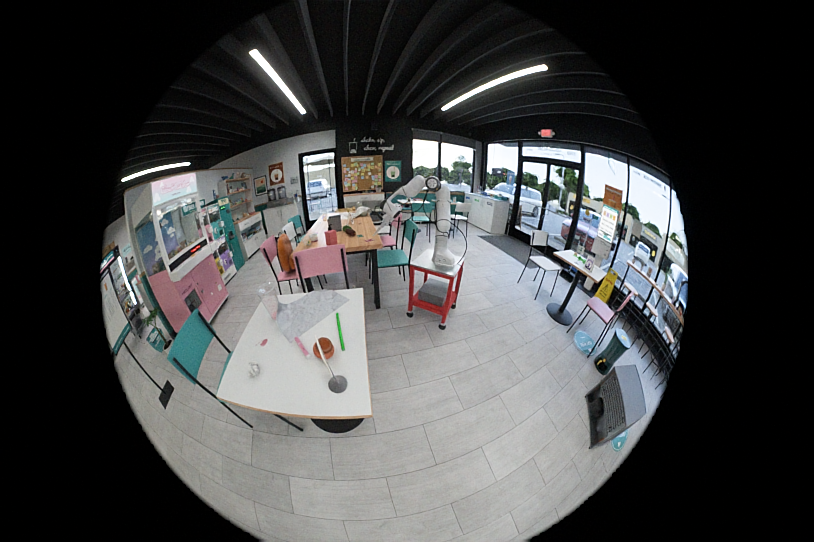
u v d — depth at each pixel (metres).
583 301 1.761
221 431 0.531
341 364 0.545
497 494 0.348
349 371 0.524
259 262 3.014
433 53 1.089
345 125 3.536
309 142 3.547
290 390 0.435
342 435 0.811
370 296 2.099
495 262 2.873
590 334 1.224
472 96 2.123
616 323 1.178
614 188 1.105
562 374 0.969
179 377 0.684
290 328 0.670
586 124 1.024
